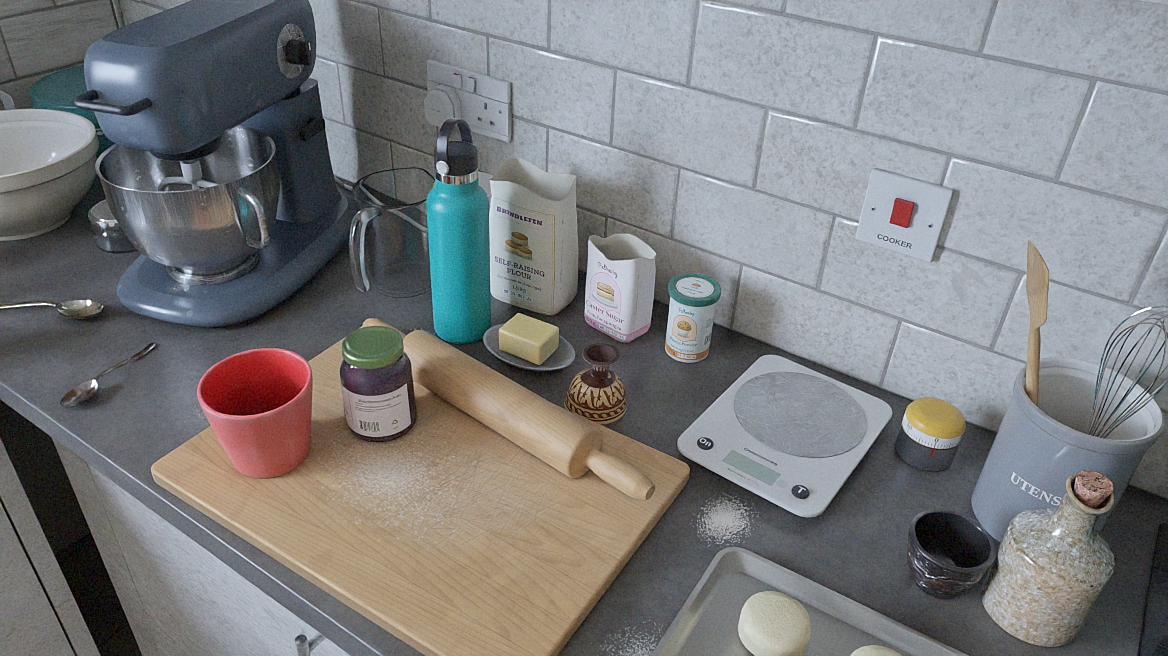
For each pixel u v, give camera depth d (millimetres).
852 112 921
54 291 1163
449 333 1087
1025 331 923
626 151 1112
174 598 1145
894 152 915
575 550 812
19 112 1348
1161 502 919
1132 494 927
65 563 1907
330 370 1019
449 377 943
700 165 1057
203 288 1116
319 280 1211
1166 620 788
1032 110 822
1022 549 742
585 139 1141
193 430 952
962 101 854
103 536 1202
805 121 955
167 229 1026
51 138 1366
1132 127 782
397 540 814
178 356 1058
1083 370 850
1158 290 831
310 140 1237
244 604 996
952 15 823
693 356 1081
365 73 1320
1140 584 828
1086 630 783
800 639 731
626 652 746
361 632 752
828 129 944
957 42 831
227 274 1128
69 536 1937
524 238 1104
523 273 1136
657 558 831
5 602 1204
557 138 1165
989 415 991
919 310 981
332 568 785
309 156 1241
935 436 914
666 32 1001
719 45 971
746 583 809
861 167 943
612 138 1115
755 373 1042
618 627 766
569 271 1145
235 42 1033
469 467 896
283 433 837
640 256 1102
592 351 981
